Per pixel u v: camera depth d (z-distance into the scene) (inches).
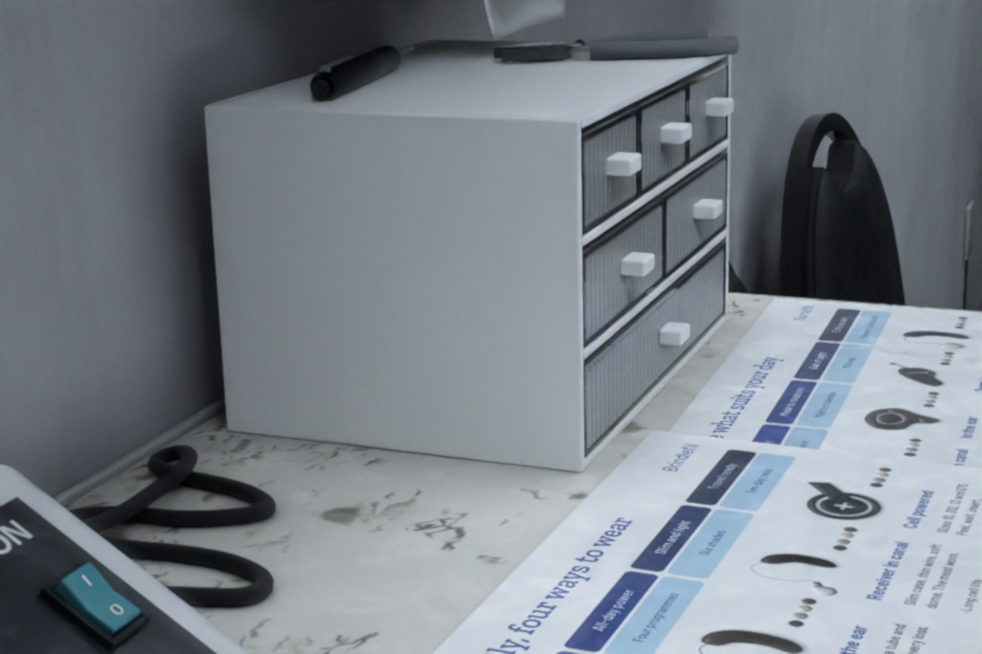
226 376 29.52
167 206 29.06
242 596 22.94
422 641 21.92
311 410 29.06
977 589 22.79
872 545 24.25
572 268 26.58
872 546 24.22
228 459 28.50
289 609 22.92
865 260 71.28
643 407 30.43
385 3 36.22
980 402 30.19
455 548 24.73
